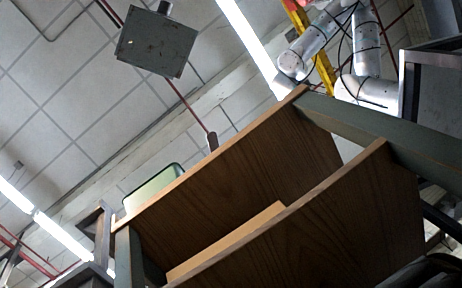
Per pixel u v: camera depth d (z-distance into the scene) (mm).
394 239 488
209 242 880
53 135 3417
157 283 835
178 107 3210
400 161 386
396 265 525
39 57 3023
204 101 2960
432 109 560
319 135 723
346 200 441
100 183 3386
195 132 3401
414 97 521
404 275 297
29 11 2813
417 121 576
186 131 3396
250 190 797
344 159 3554
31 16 2836
